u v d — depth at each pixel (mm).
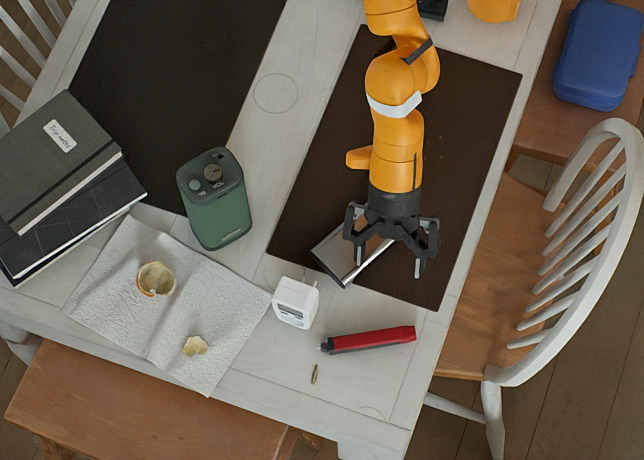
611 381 2792
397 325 2061
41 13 3150
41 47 3115
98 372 2214
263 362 2042
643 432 2750
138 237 2123
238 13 2273
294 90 2218
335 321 2065
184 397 2201
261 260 2105
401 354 2043
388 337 2027
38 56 2355
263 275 2096
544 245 2428
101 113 2205
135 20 2271
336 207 2135
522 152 2519
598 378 2795
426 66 1755
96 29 2265
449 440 2750
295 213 2132
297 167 2165
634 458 2730
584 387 2788
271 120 2198
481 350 2355
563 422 2761
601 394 2782
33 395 2189
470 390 2789
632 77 2570
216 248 2100
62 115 2131
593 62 2493
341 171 2159
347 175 2156
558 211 2453
